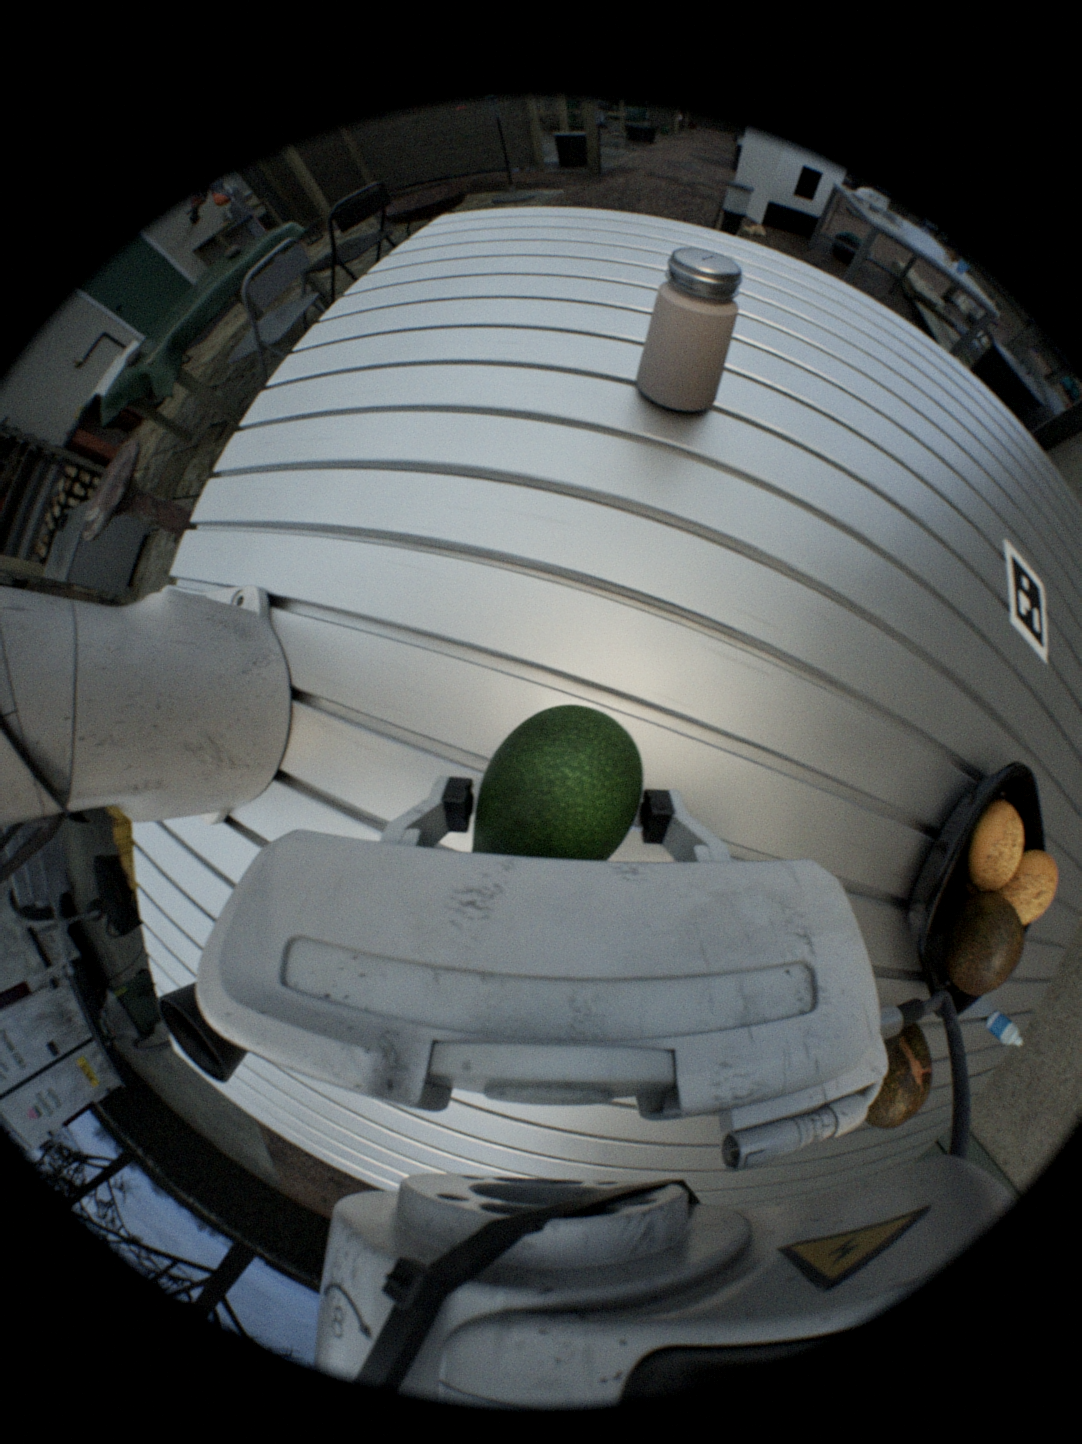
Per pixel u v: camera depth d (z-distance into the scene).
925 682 0.171
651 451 0.183
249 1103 0.271
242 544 0.215
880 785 0.181
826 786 0.196
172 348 0.479
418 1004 0.073
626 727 0.196
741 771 0.191
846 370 0.152
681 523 0.191
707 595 0.186
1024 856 0.137
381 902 0.093
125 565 1.168
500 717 0.202
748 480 0.184
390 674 0.207
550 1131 0.221
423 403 0.195
